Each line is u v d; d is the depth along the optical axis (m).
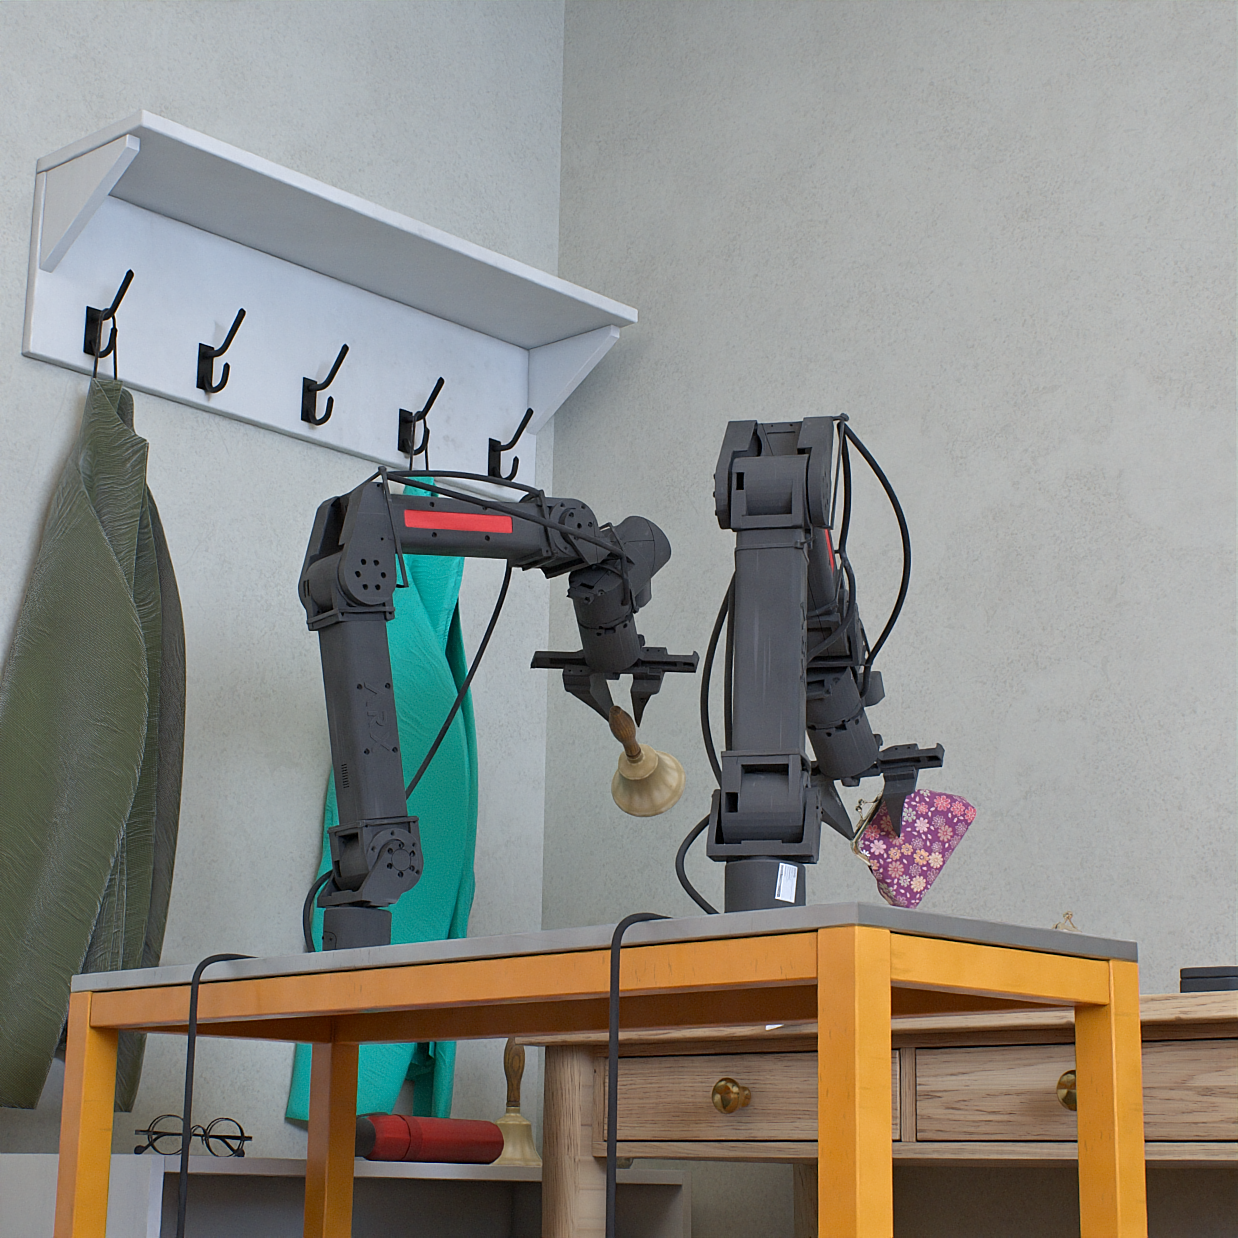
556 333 3.222
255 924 2.818
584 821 3.146
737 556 1.900
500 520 2.324
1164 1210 2.479
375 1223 2.838
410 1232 2.876
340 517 2.288
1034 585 2.732
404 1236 2.868
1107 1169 1.698
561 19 3.467
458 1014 2.242
